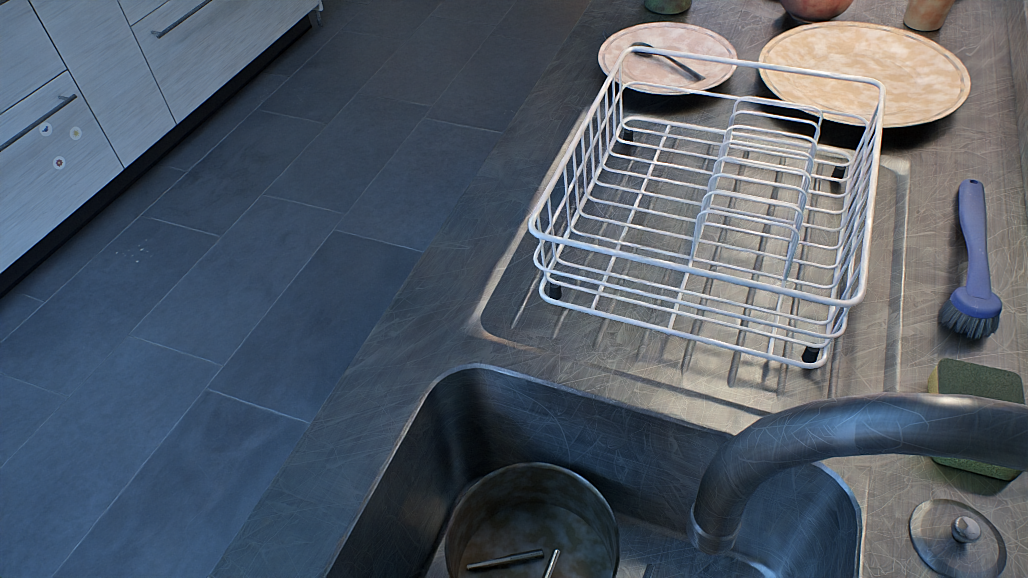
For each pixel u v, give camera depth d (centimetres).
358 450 66.4
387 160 245.0
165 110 240.0
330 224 224.3
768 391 69.1
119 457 171.8
